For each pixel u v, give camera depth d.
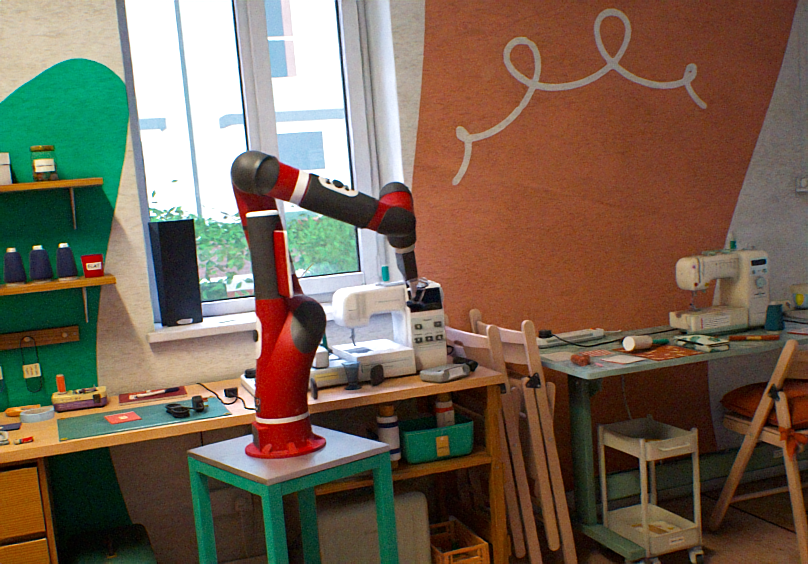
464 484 3.613
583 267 3.777
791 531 3.571
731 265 3.519
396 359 3.088
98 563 2.833
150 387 3.255
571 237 3.744
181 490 3.327
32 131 3.046
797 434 3.133
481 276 3.631
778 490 3.612
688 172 3.896
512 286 3.680
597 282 3.805
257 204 2.597
